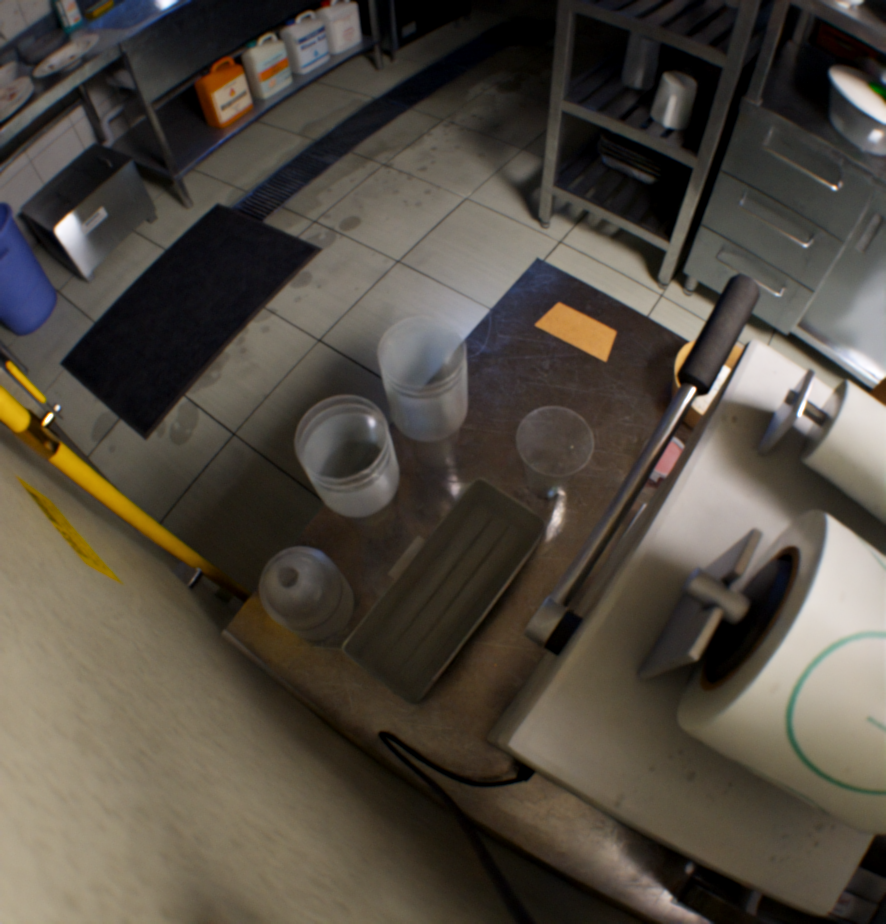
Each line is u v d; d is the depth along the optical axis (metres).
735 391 0.407
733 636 0.265
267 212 2.198
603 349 0.941
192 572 0.998
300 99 2.534
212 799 0.237
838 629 0.209
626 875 0.642
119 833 0.148
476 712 0.738
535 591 0.798
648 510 0.488
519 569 0.732
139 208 2.093
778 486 0.378
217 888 0.161
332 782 0.442
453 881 0.367
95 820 0.143
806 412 0.347
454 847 0.488
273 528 1.684
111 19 1.649
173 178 2.060
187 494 1.729
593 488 0.853
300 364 1.895
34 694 0.186
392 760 0.714
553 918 0.408
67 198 1.810
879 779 0.199
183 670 0.431
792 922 0.581
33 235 2.183
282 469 1.755
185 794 0.220
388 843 0.369
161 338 1.957
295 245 2.100
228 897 0.159
